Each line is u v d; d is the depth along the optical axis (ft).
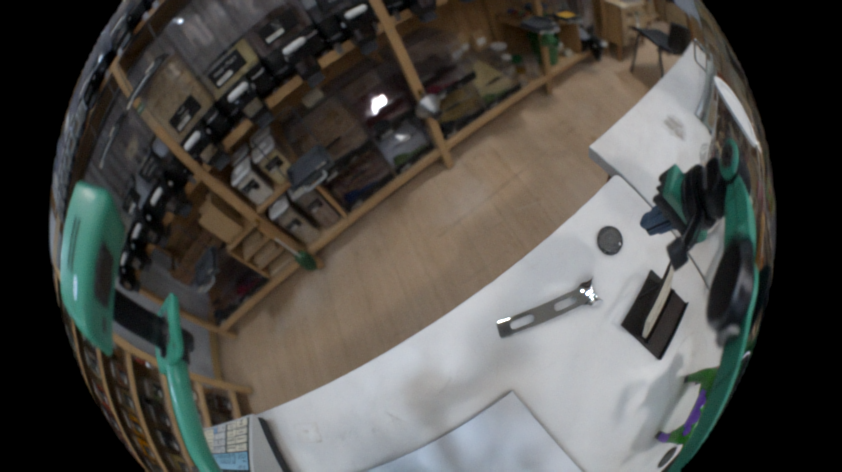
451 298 4.159
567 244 1.275
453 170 5.300
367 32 2.621
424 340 1.304
